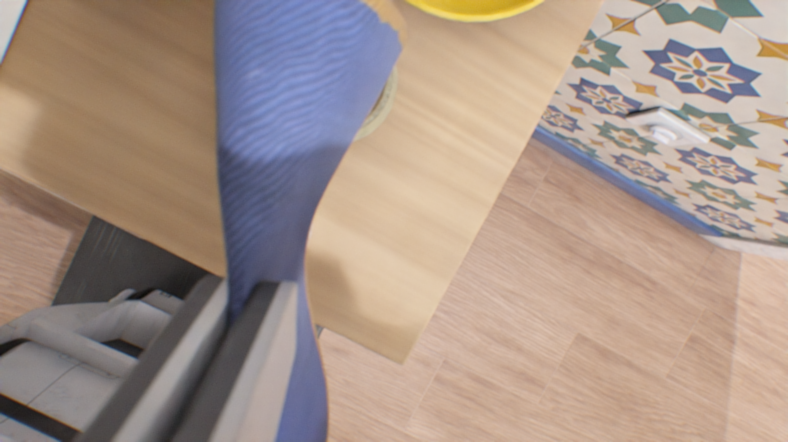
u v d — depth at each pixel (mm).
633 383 1195
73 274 889
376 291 302
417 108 294
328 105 102
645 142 814
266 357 83
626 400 1197
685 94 597
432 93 294
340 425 1137
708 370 1210
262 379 81
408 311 305
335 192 294
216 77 104
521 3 261
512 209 1128
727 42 463
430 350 1141
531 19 296
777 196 745
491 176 302
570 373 1177
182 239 289
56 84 275
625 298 1173
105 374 475
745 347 1214
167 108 281
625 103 710
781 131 564
